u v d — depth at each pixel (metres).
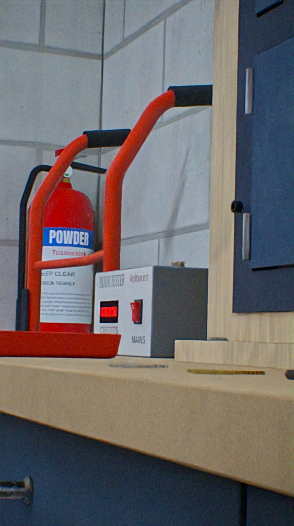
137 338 1.006
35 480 0.722
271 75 0.774
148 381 0.472
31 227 1.778
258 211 0.782
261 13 0.809
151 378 0.473
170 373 0.542
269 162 0.770
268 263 0.763
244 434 0.385
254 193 0.789
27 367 0.651
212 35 1.852
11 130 2.286
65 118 2.338
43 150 2.314
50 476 0.692
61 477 0.671
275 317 0.763
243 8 0.829
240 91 0.826
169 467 0.517
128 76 2.227
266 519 0.426
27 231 2.191
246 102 0.800
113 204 1.436
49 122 2.322
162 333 0.981
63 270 2.136
